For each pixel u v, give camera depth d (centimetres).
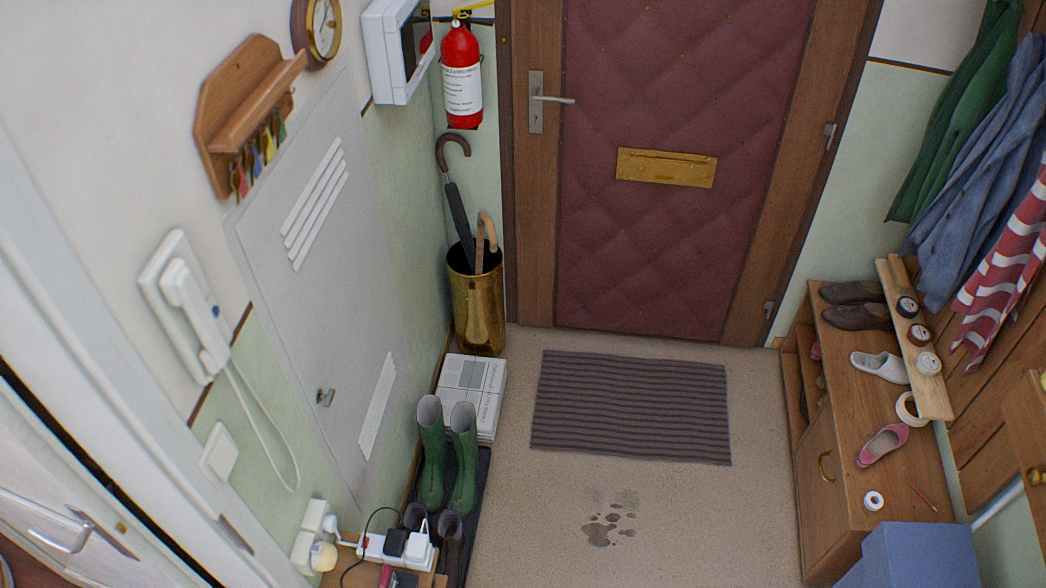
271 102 87.6
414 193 186.0
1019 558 119.7
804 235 206.6
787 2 149.7
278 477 114.5
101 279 64.9
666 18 159.3
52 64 52.9
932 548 126.9
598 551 196.9
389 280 171.2
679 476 213.8
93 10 56.8
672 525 201.8
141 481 86.2
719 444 220.7
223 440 92.3
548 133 193.3
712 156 187.8
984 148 127.4
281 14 96.7
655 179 197.2
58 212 57.1
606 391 237.9
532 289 244.0
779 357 246.6
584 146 193.4
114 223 66.0
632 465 217.3
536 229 222.1
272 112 94.7
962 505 148.6
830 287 204.9
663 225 210.3
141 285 71.2
